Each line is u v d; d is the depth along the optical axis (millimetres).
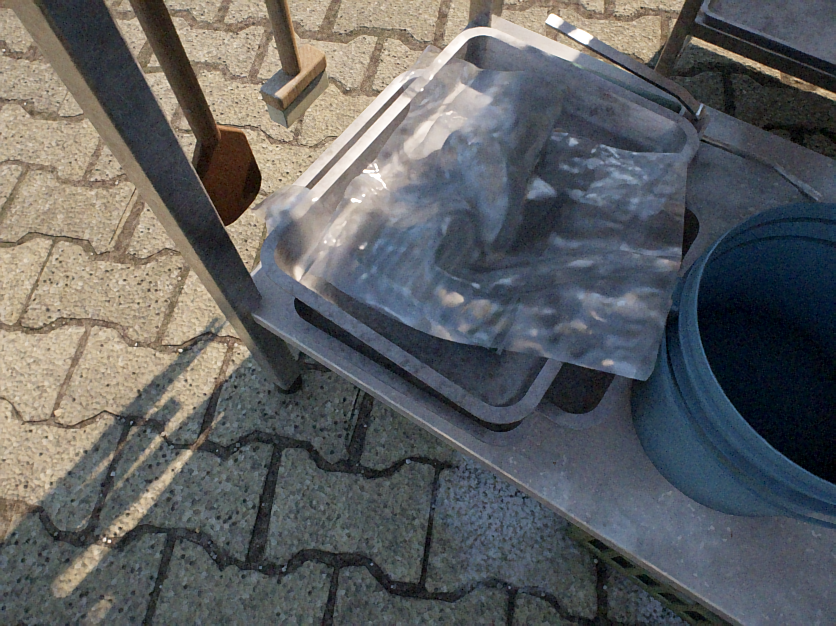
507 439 546
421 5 1255
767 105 1132
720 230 691
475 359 535
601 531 550
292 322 598
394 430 864
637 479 570
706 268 494
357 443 859
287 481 833
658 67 992
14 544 799
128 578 781
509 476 572
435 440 858
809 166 731
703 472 489
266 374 837
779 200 709
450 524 809
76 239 1010
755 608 522
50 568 786
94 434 864
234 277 584
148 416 875
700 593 527
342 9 1250
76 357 917
